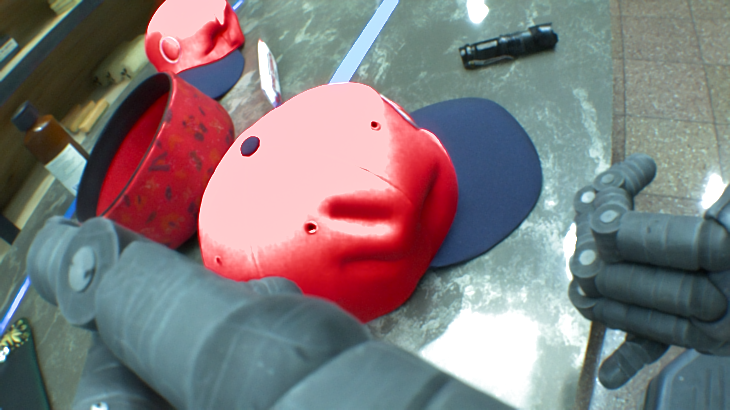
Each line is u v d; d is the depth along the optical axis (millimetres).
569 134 361
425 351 298
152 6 1289
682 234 107
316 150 268
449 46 502
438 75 476
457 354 288
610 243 129
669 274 119
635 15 1543
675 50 1351
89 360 66
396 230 275
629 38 1477
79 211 444
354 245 267
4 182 956
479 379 272
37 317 504
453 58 485
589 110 367
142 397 57
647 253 118
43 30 863
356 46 578
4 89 701
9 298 570
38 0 957
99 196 494
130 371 62
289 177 264
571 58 416
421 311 318
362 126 275
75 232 62
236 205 272
